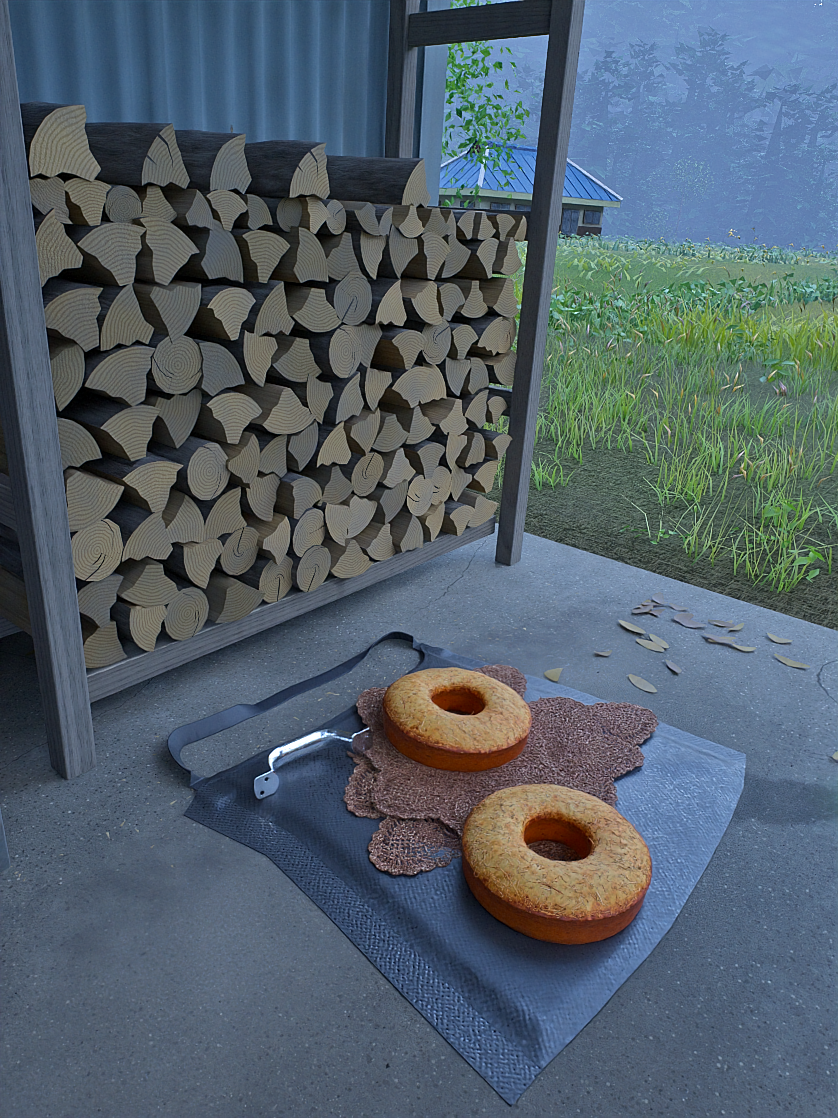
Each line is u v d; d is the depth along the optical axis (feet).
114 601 3.283
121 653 3.421
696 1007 2.435
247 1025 2.295
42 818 3.009
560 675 4.195
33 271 2.545
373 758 3.354
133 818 3.037
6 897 2.662
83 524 3.050
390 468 4.389
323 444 3.915
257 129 4.555
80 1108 2.059
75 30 3.682
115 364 2.970
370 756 3.363
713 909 2.794
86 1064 2.165
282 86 4.607
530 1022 2.327
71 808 3.067
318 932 2.606
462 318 4.808
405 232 3.927
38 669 3.090
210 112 4.356
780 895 2.872
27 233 2.499
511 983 2.436
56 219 2.634
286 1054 2.223
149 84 4.035
